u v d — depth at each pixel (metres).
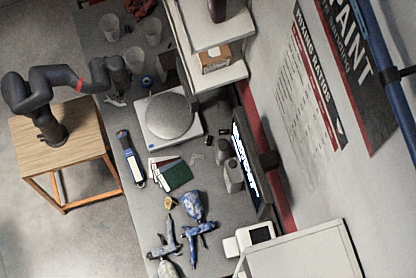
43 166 2.932
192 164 2.793
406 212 1.221
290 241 1.656
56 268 3.764
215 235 2.748
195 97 2.437
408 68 0.986
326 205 1.809
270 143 2.346
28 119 2.968
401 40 1.020
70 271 3.751
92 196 3.789
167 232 2.746
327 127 1.565
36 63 3.932
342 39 1.270
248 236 2.620
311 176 1.875
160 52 2.876
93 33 2.925
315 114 1.635
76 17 2.945
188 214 2.714
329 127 1.548
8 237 3.822
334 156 1.580
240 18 1.983
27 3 3.987
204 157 2.794
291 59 1.704
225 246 2.687
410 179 1.154
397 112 0.980
